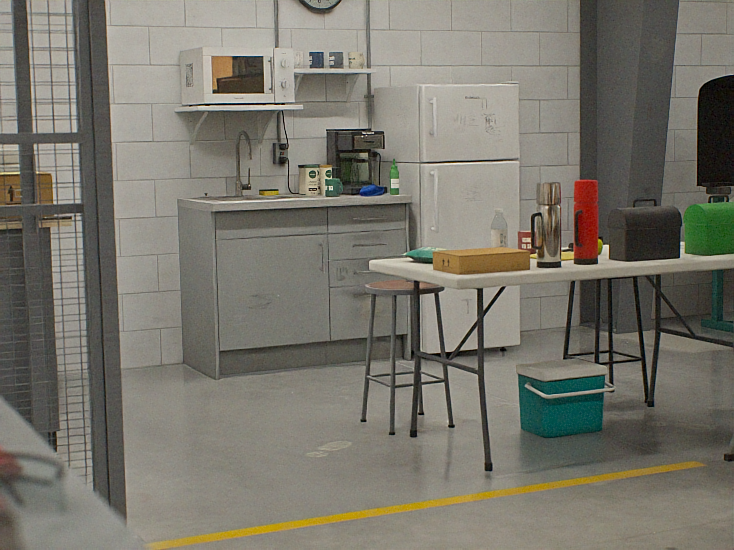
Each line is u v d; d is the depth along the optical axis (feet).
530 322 27.280
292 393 21.295
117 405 13.580
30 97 16.773
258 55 22.854
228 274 22.415
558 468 16.392
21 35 16.655
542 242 16.482
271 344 22.867
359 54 24.609
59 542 4.370
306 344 23.376
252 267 22.584
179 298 24.076
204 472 16.515
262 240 22.613
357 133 23.743
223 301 22.424
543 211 16.430
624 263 16.882
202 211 22.590
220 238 22.294
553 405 17.924
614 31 26.695
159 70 23.517
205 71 22.486
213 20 23.843
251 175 24.428
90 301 13.393
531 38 26.639
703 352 24.353
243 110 23.557
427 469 16.454
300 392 21.363
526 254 16.310
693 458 16.766
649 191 26.181
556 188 16.403
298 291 22.983
